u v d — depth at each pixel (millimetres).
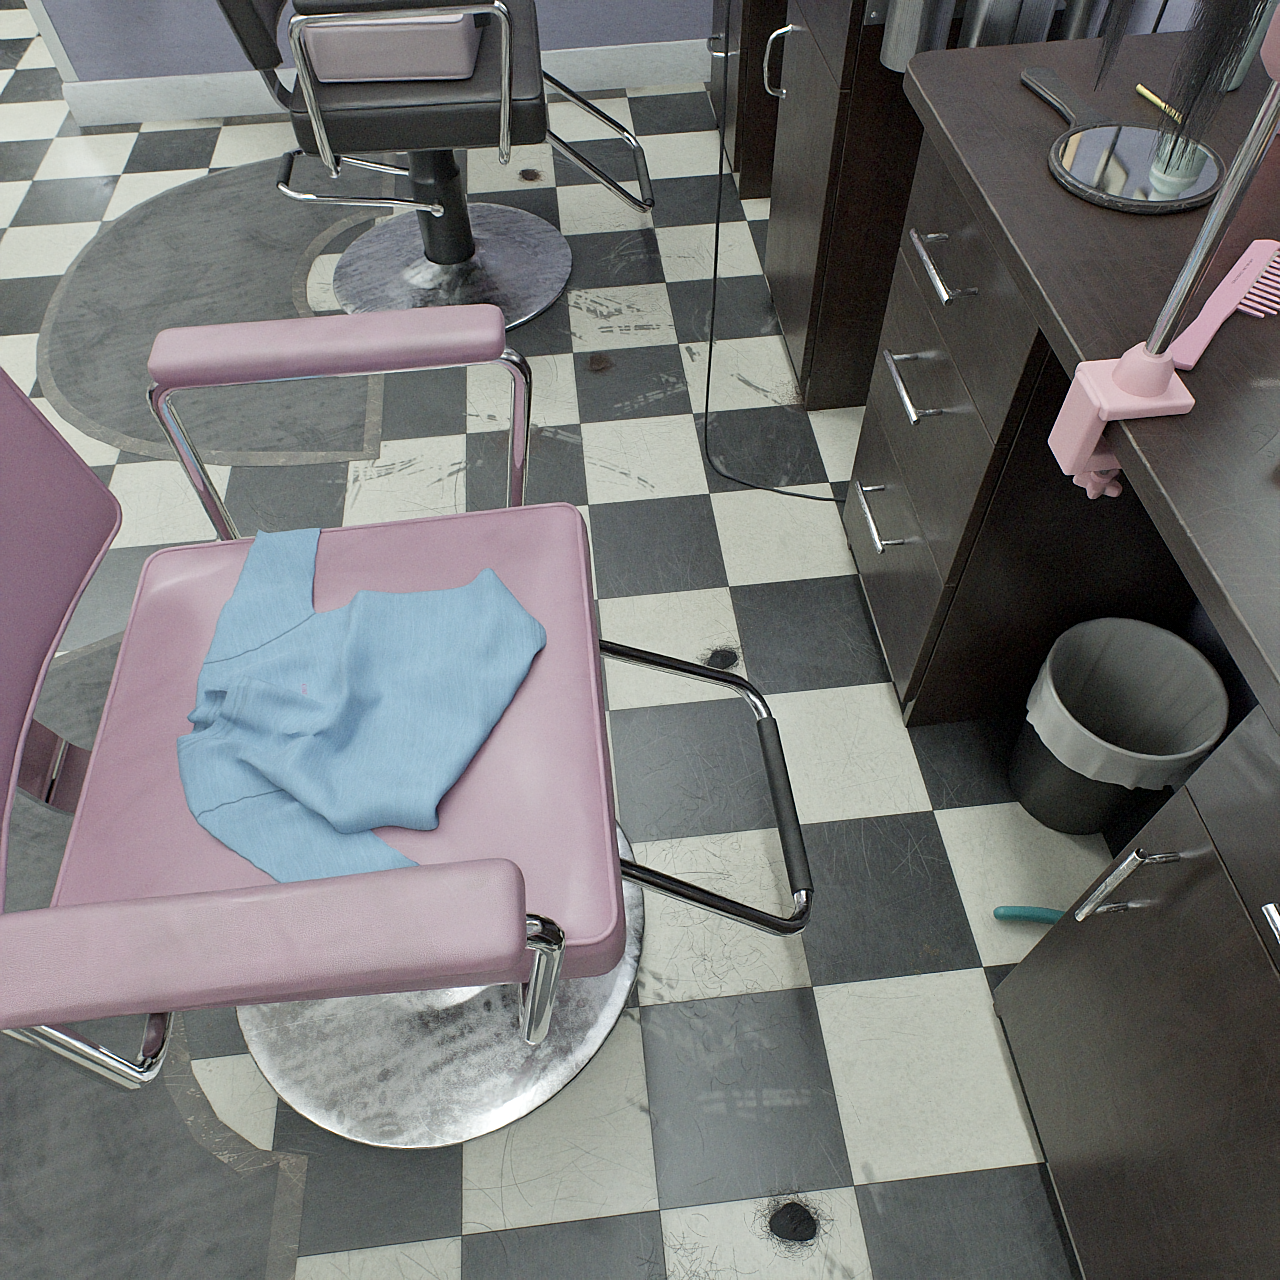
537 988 676
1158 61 1091
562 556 1005
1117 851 1396
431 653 924
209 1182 1162
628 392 2033
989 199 930
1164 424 735
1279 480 697
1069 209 916
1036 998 1083
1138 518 1170
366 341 897
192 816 832
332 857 804
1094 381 746
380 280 2247
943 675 1413
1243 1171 738
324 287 2287
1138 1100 883
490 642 909
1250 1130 724
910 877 1380
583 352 2117
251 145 2703
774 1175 1161
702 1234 1127
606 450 1928
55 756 939
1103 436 765
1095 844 1403
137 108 2768
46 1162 1180
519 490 1086
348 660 888
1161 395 734
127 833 825
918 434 1278
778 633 1645
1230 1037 737
